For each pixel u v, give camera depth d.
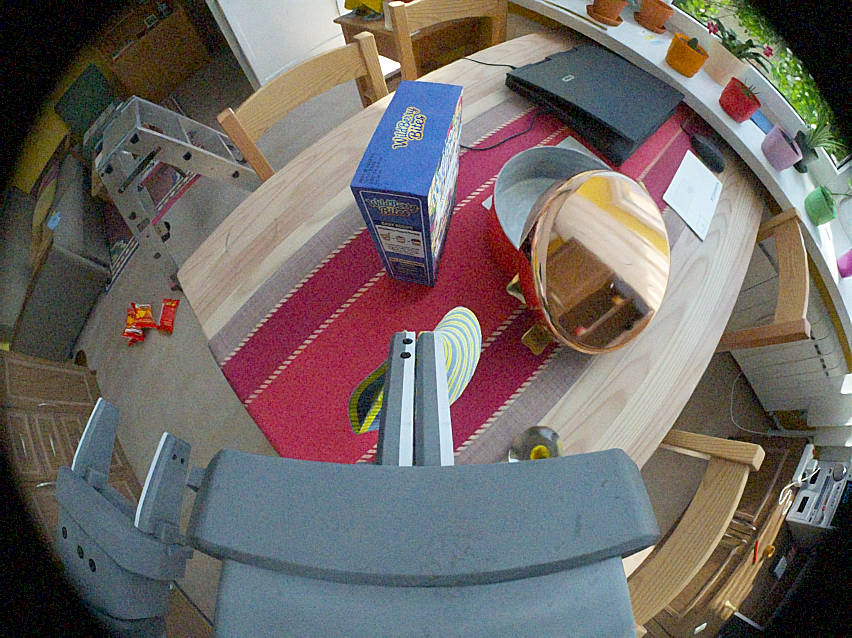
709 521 0.259
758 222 0.428
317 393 0.383
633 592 0.271
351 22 0.779
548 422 0.369
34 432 0.490
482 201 0.433
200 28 1.488
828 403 0.503
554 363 0.382
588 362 0.381
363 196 0.227
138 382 1.142
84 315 1.162
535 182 0.436
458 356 0.173
